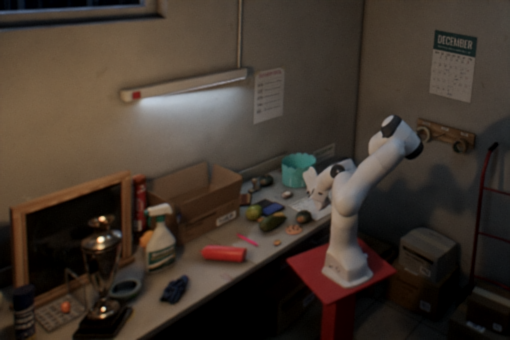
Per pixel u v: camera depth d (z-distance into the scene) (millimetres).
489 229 3078
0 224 1760
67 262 1799
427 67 3188
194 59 2326
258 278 2647
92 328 1604
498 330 2653
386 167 2015
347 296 1929
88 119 1960
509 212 2999
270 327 2528
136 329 1655
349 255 2018
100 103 1990
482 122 3030
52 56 1817
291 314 2605
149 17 2173
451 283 3133
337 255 2019
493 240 3072
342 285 1967
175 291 1802
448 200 3207
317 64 3077
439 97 3165
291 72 2892
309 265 2078
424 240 3129
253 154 2739
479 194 2854
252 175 2731
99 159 2022
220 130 2520
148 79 2148
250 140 2704
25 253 1657
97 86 1970
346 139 3462
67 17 1900
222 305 2718
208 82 2355
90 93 1951
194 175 2387
